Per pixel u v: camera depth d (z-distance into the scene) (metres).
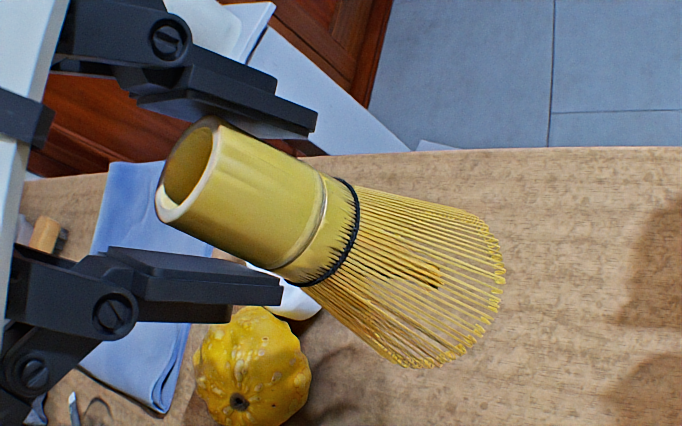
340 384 0.274
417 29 1.573
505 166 0.260
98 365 0.392
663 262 0.199
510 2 1.398
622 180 0.221
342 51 1.597
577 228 0.228
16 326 0.100
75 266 0.111
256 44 0.646
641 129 1.069
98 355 0.395
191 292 0.110
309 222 0.127
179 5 0.554
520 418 0.214
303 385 0.251
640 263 0.205
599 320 0.208
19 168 0.071
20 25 0.065
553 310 0.222
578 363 0.208
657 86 1.071
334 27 1.559
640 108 1.084
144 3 0.099
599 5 1.223
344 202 0.137
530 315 0.228
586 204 0.228
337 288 0.142
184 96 0.105
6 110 0.066
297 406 0.251
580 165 0.236
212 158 0.111
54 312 0.090
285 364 0.245
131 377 0.356
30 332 0.093
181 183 0.131
